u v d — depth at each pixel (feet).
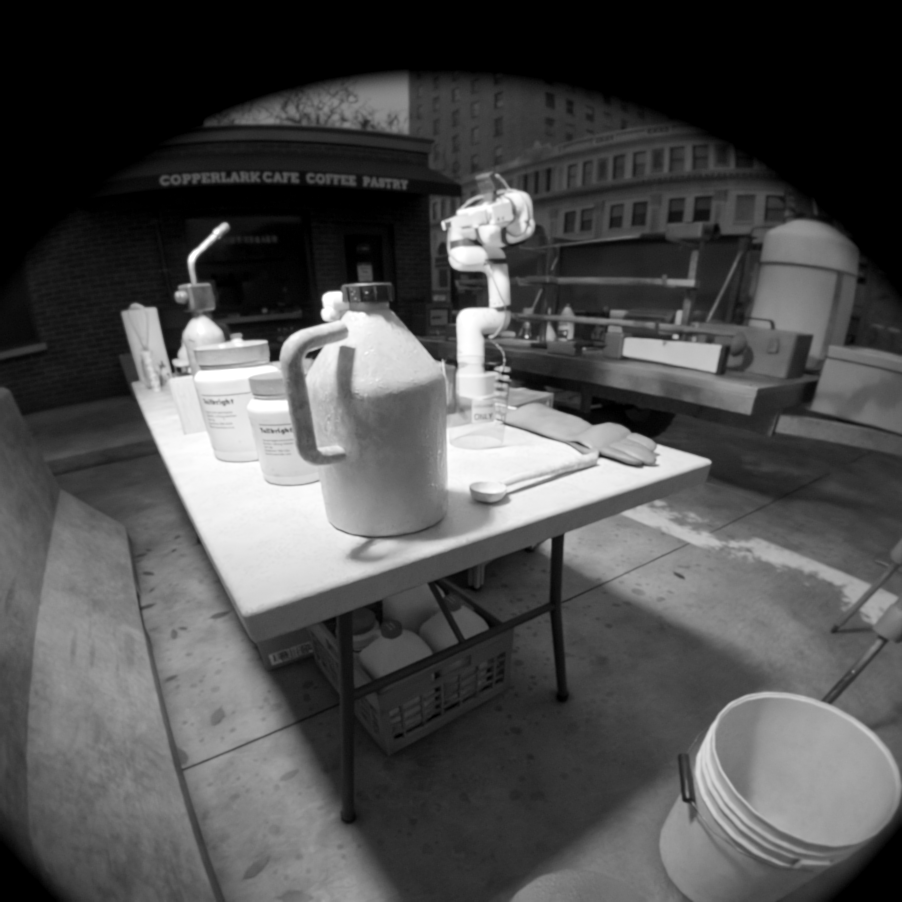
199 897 2.251
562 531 1.916
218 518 1.823
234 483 2.162
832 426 5.039
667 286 5.250
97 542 5.341
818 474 8.743
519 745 3.531
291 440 1.987
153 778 2.838
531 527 1.792
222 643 4.619
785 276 5.881
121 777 2.636
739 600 5.105
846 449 10.351
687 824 2.368
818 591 5.208
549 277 6.568
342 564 1.497
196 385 2.254
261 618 1.315
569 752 3.461
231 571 1.469
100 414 15.125
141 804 2.566
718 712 3.730
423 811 3.067
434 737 3.612
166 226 16.052
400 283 22.459
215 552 1.586
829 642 4.414
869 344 11.806
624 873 2.641
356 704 3.778
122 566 5.323
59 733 2.550
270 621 1.337
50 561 4.145
